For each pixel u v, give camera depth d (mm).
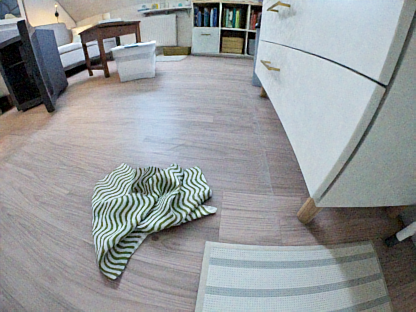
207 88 945
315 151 219
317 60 208
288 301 197
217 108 728
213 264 254
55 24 1437
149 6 1901
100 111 722
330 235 288
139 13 1876
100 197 343
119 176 406
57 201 328
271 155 490
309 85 241
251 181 411
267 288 219
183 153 488
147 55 1381
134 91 925
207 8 1883
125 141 529
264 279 232
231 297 211
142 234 294
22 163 421
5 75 611
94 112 717
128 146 508
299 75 280
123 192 369
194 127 599
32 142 526
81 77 1477
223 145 521
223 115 677
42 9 1262
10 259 184
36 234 249
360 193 195
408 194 183
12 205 286
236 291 218
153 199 340
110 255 250
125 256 255
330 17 152
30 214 282
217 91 907
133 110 714
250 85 1034
